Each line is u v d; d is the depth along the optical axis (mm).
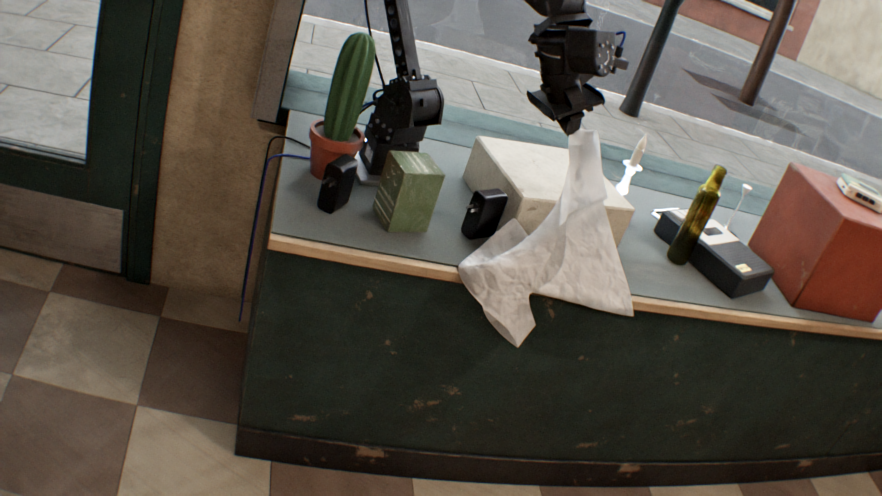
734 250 1420
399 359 1241
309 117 1491
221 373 1499
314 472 1345
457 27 4900
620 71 5311
